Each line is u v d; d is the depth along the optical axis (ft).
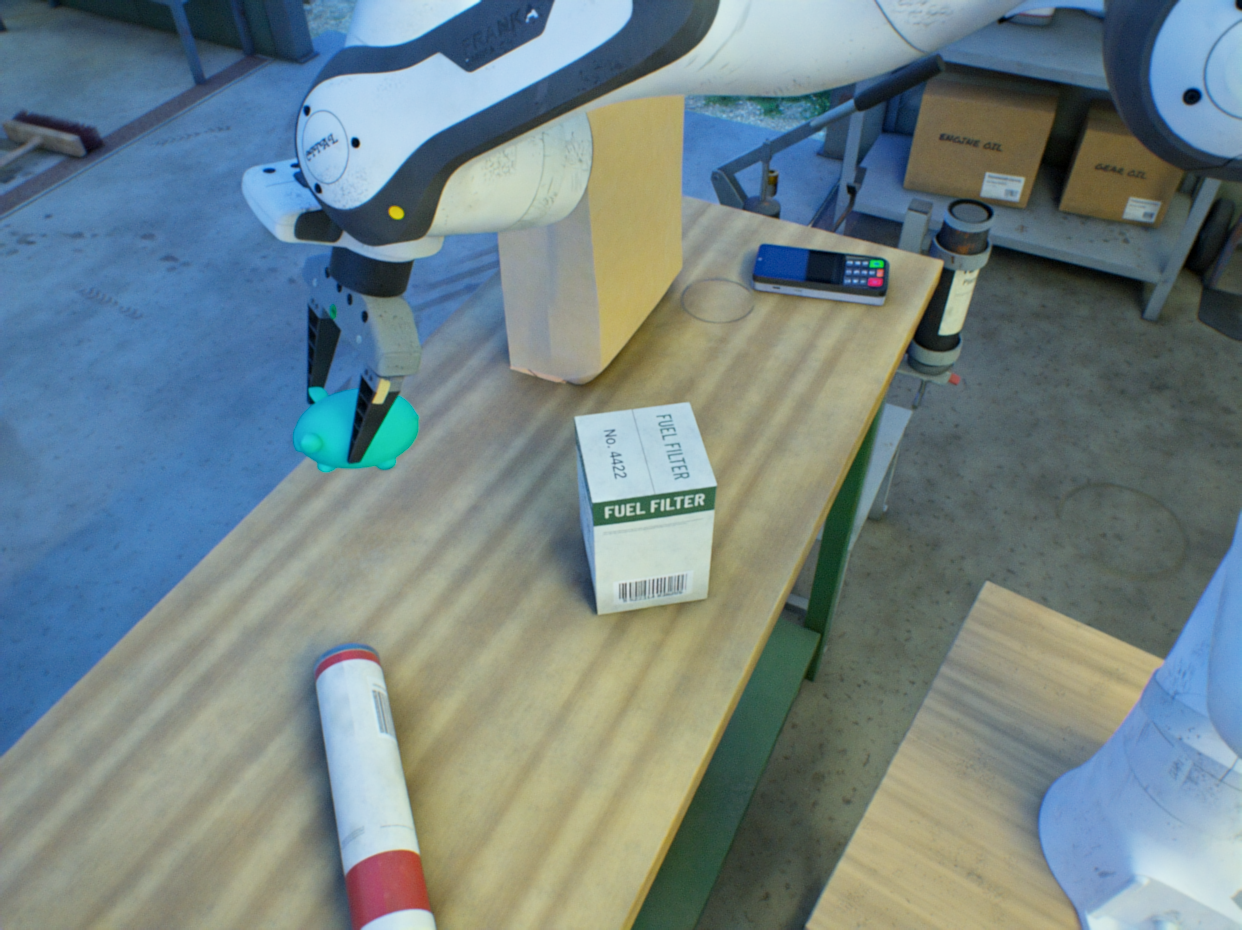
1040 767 2.701
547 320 3.418
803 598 6.330
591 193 3.018
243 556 3.063
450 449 3.384
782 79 1.488
